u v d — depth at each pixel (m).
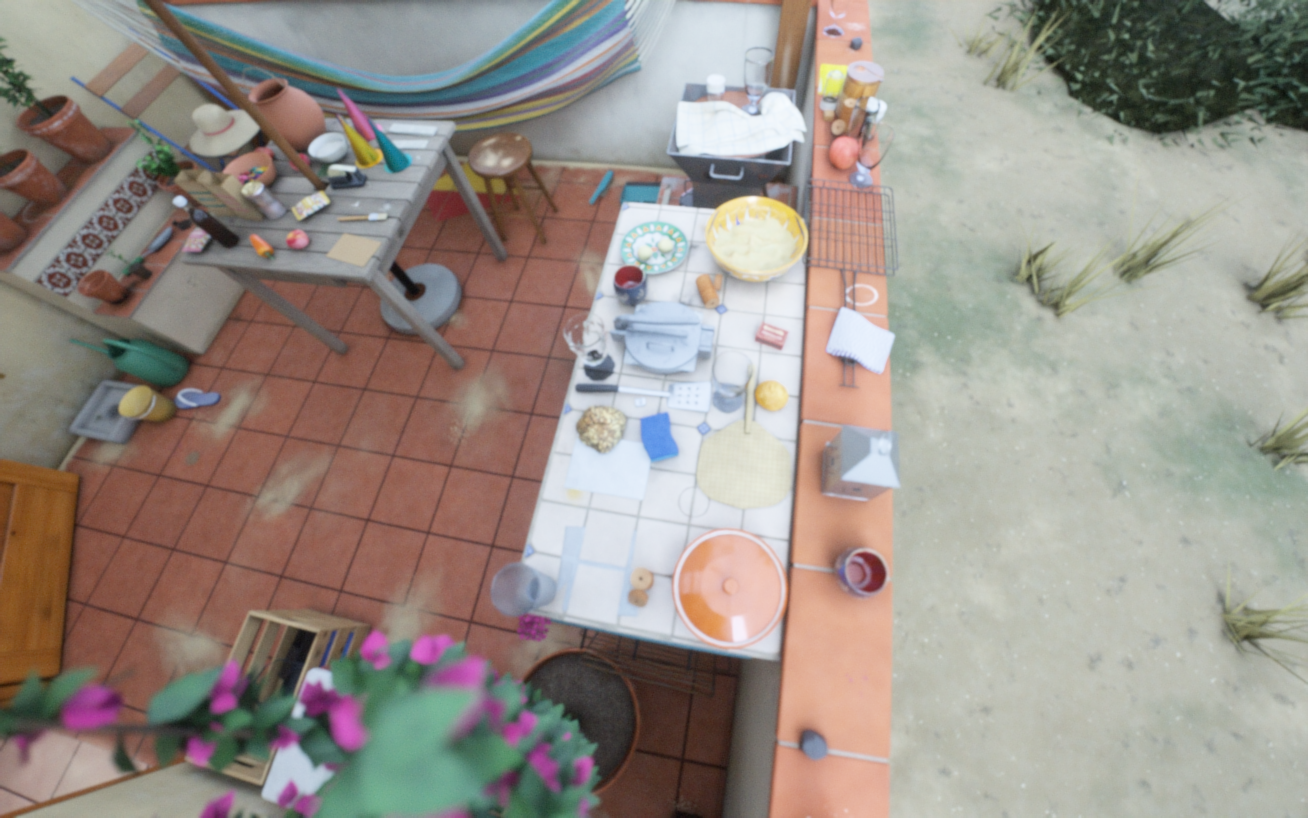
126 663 1.615
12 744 1.512
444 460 1.899
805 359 1.028
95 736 1.517
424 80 1.935
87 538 1.822
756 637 0.776
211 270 2.161
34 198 1.682
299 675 1.493
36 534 1.700
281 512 1.835
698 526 0.920
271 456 1.940
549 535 0.923
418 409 2.001
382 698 0.245
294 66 1.853
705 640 0.775
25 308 1.797
